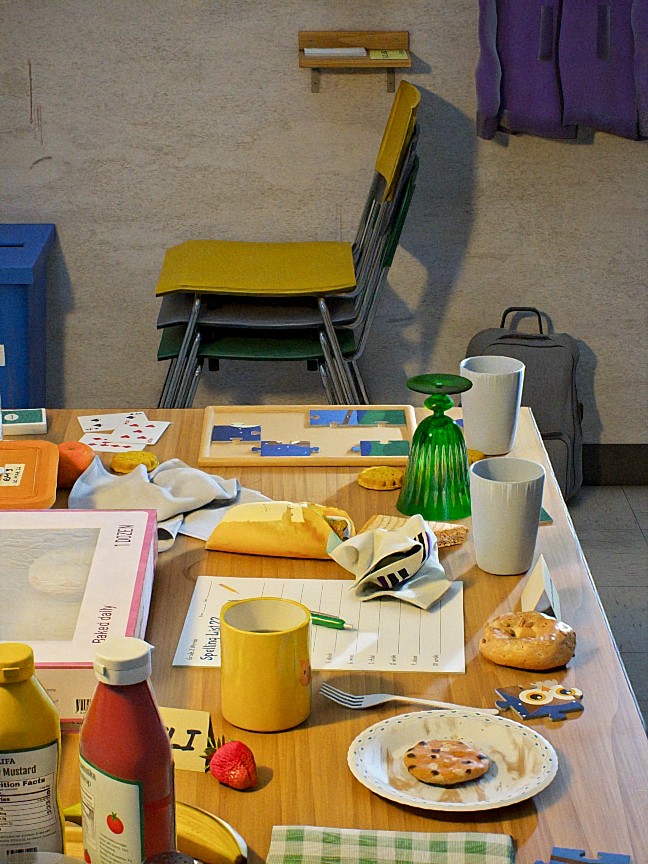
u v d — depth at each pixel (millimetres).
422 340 4345
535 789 1623
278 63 4143
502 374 2394
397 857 1539
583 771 1680
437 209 4250
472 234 4269
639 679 3521
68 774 1675
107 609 1834
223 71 4146
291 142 4197
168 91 4158
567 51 4013
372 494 2313
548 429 4248
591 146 4210
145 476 2267
